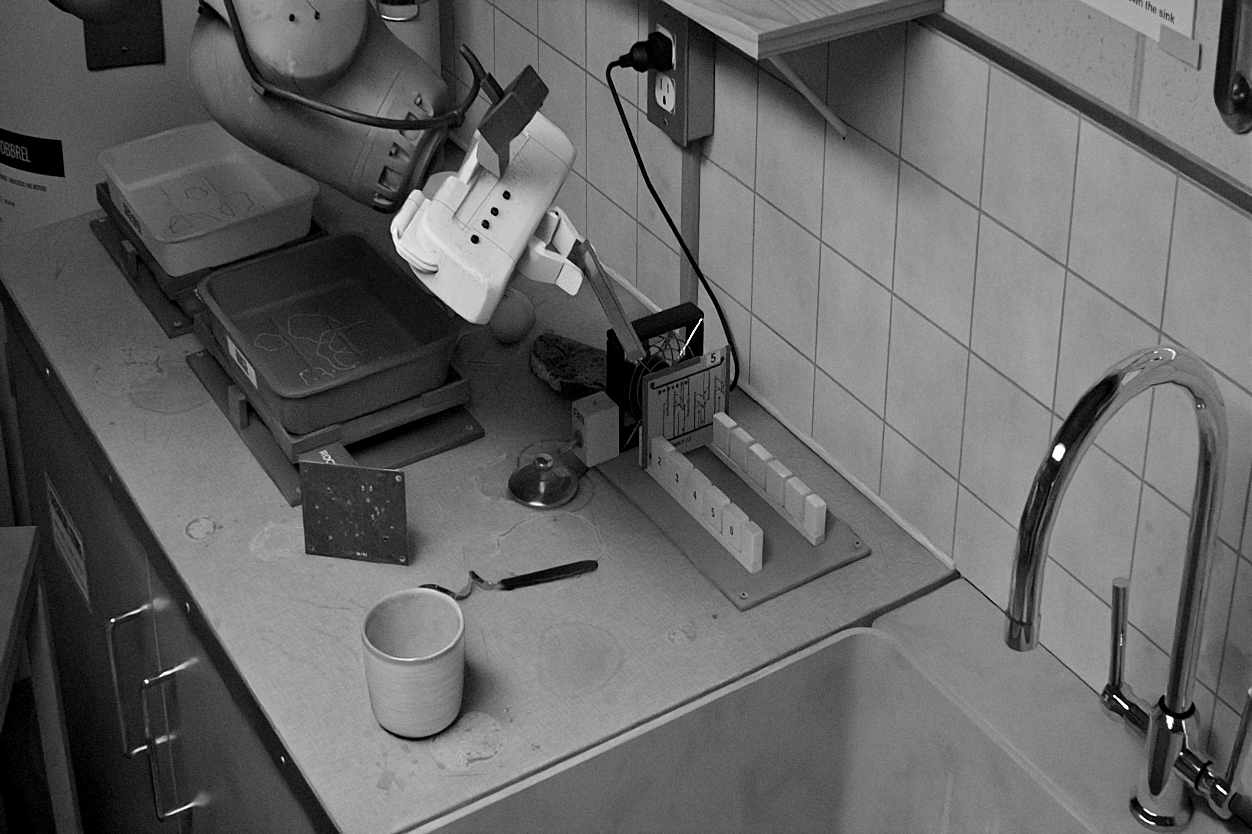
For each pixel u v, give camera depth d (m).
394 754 1.563
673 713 1.607
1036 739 1.579
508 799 1.529
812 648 1.675
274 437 1.864
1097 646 1.614
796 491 1.789
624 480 1.865
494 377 2.026
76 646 2.336
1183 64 1.399
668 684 1.637
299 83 1.394
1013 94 1.561
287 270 2.045
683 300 2.058
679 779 1.628
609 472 1.876
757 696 1.650
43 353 2.067
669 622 1.703
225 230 2.106
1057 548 1.634
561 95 2.220
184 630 1.844
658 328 1.874
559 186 1.513
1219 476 1.377
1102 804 1.516
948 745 1.634
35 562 1.967
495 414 1.969
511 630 1.693
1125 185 1.471
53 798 2.090
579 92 2.182
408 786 1.533
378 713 1.573
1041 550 1.282
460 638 1.559
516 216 1.456
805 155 1.833
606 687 1.633
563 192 2.265
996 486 1.689
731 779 1.663
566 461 1.903
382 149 1.433
